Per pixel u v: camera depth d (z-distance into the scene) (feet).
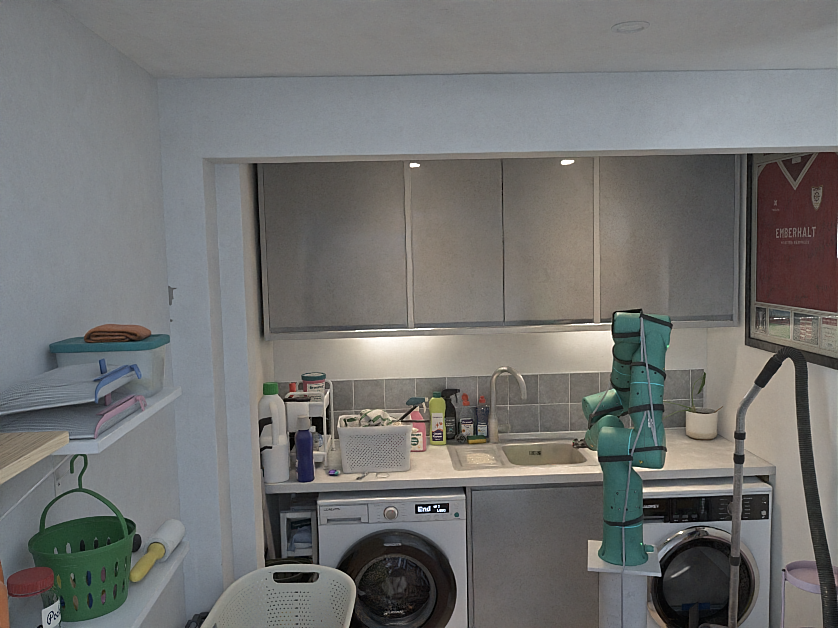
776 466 9.888
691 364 11.950
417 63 6.645
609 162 10.402
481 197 10.369
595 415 8.665
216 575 7.419
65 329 4.848
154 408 4.386
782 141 7.279
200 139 7.043
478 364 11.803
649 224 10.502
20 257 4.277
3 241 4.092
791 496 9.537
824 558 7.800
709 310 10.646
